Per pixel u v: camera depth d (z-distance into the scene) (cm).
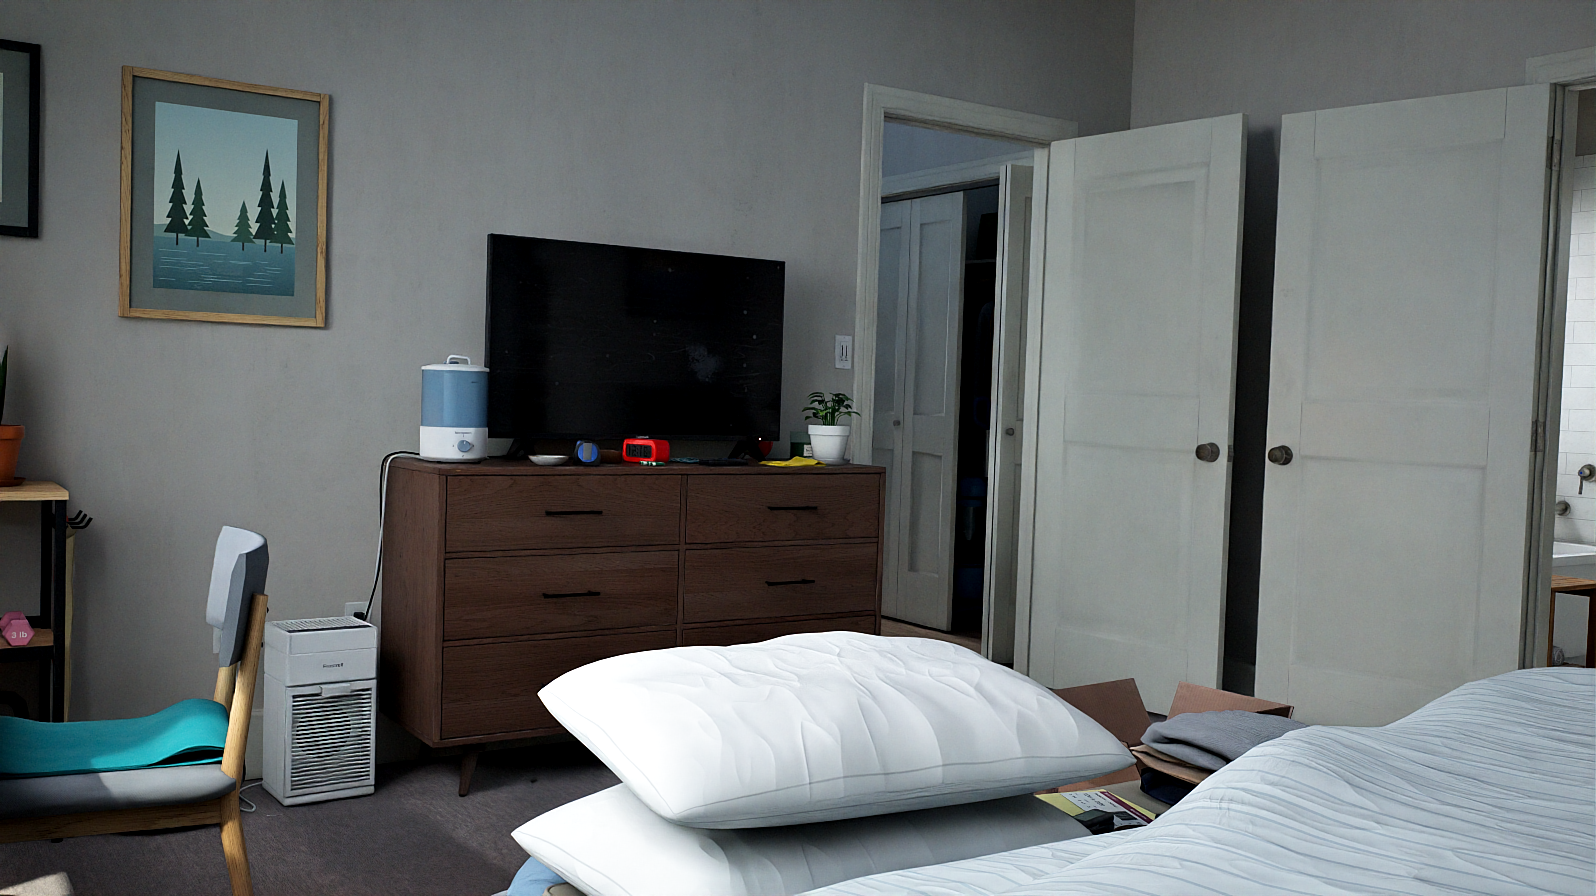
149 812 212.0
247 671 216.8
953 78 489.9
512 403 386.4
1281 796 122.3
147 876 296.1
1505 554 406.9
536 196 406.9
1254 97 490.2
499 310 382.9
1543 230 400.5
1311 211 447.4
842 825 158.4
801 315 460.0
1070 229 507.5
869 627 423.7
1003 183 554.8
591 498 370.5
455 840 326.0
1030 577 527.9
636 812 160.7
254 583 218.2
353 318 379.8
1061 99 518.6
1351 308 438.6
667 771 143.8
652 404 410.4
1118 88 534.5
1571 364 649.4
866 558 421.7
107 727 234.3
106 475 348.3
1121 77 535.0
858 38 466.7
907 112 478.3
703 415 420.0
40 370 339.1
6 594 337.6
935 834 160.8
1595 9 392.8
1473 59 422.8
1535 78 405.5
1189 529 469.3
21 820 204.7
